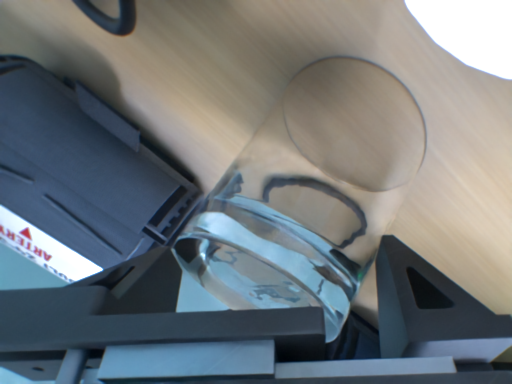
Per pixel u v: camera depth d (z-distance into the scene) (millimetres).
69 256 209
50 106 193
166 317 77
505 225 165
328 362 77
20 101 185
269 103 171
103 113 197
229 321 75
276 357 80
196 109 200
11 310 81
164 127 230
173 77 187
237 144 209
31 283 348
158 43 172
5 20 215
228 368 72
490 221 168
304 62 144
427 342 96
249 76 163
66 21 190
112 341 75
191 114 206
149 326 76
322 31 130
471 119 131
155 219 212
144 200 207
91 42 195
